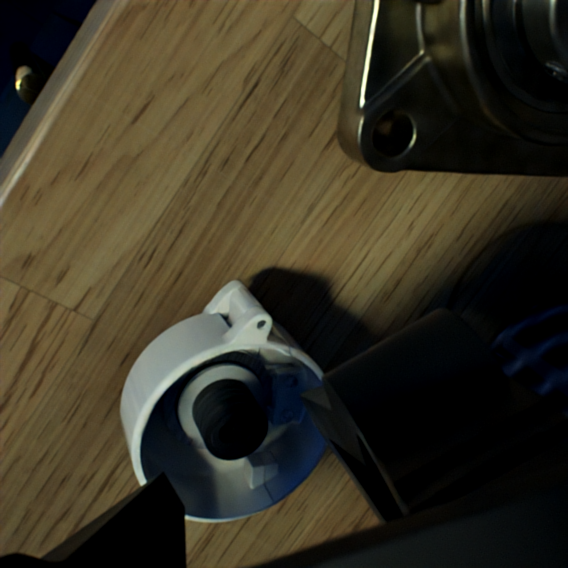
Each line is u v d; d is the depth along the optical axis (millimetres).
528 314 275
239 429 200
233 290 201
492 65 198
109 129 196
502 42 196
